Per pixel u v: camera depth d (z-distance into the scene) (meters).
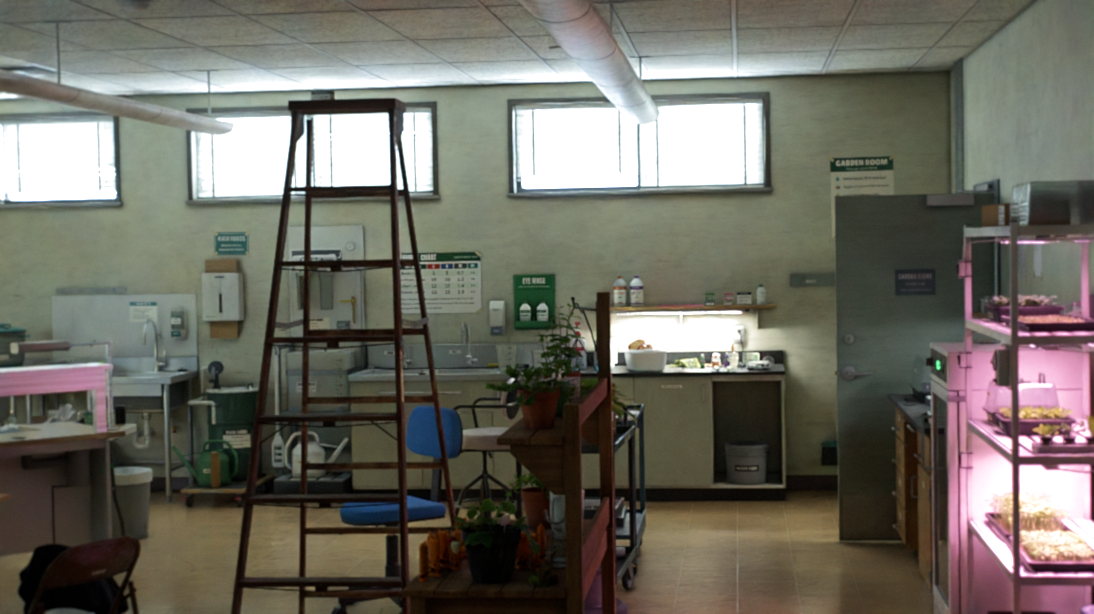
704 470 11.517
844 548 9.741
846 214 9.847
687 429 11.519
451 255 12.301
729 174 12.115
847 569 9.121
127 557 6.150
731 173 12.110
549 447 4.615
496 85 12.223
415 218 12.329
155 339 12.519
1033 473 7.122
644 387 11.542
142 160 12.545
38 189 12.700
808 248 12.015
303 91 12.386
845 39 9.894
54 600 7.239
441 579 4.798
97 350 12.637
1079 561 5.998
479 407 9.734
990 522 6.961
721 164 12.127
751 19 8.921
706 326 12.119
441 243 12.314
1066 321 6.150
